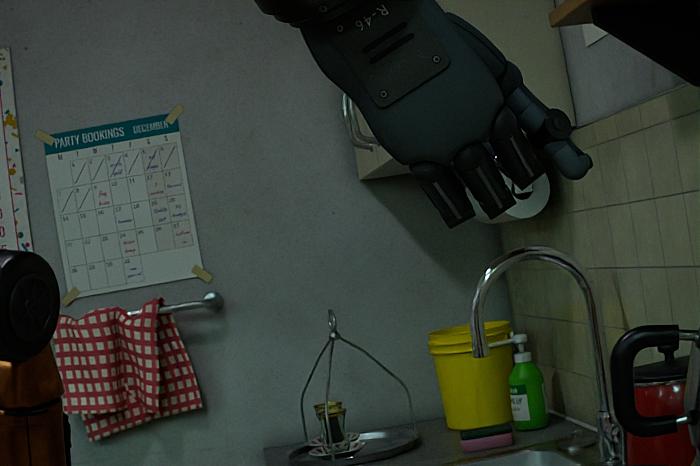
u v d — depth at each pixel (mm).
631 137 1551
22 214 2258
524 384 2019
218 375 2299
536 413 2015
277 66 2348
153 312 2205
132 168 2297
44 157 2275
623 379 757
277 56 2349
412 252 2365
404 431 2162
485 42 430
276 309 2322
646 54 1279
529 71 1795
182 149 2314
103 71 2300
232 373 2303
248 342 2311
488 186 441
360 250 2351
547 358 2152
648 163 1503
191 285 2302
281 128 2343
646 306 1589
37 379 908
